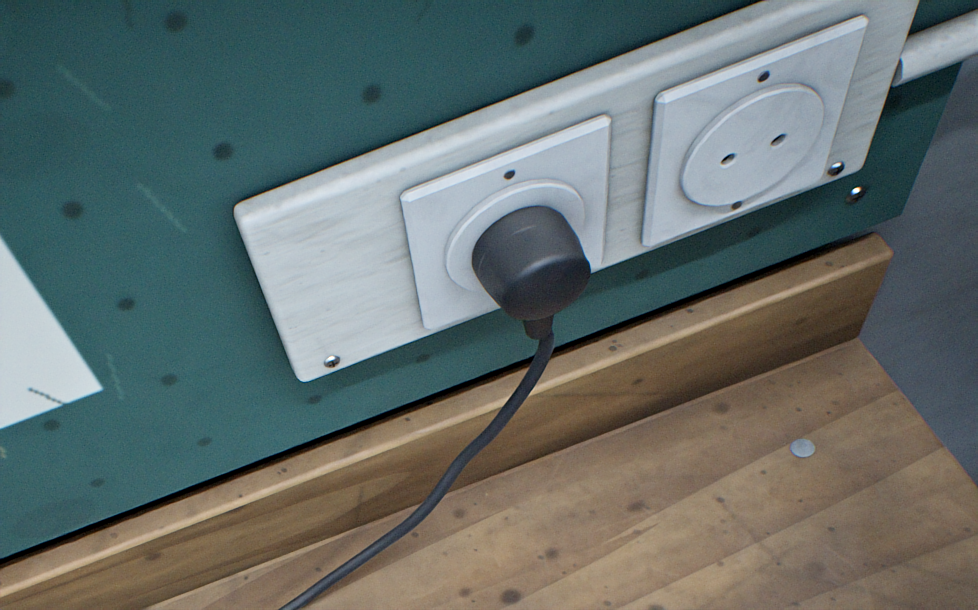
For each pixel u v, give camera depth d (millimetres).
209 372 457
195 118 348
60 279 387
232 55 332
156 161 357
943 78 445
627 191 424
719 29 375
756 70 383
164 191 369
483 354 509
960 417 817
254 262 396
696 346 553
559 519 587
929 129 471
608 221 436
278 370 471
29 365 420
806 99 399
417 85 364
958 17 415
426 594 583
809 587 549
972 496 554
